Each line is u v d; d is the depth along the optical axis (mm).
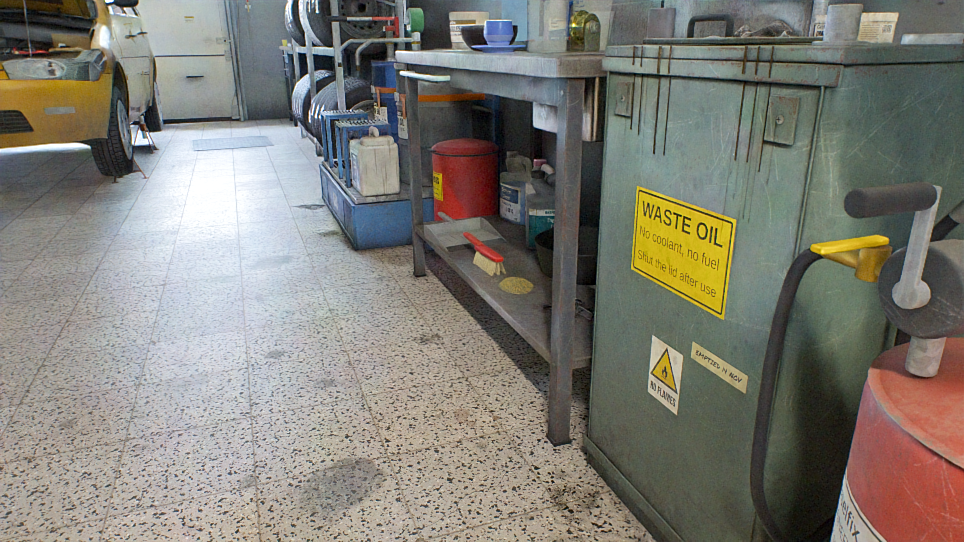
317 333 2221
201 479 1482
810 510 1007
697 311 1069
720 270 1003
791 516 995
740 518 1032
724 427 1041
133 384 1900
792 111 832
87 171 5132
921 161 852
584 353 1560
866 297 898
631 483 1341
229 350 2105
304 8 4734
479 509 1377
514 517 1353
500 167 3278
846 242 671
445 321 2305
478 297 2517
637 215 1198
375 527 1329
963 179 891
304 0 4724
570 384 1546
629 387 1301
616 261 1288
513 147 3091
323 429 1668
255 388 1871
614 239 1285
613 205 1272
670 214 1104
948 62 818
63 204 4071
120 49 4457
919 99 817
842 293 879
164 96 8003
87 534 1319
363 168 3005
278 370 1972
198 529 1329
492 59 1577
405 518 1353
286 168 5163
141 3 7623
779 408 926
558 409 1557
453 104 3159
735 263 970
